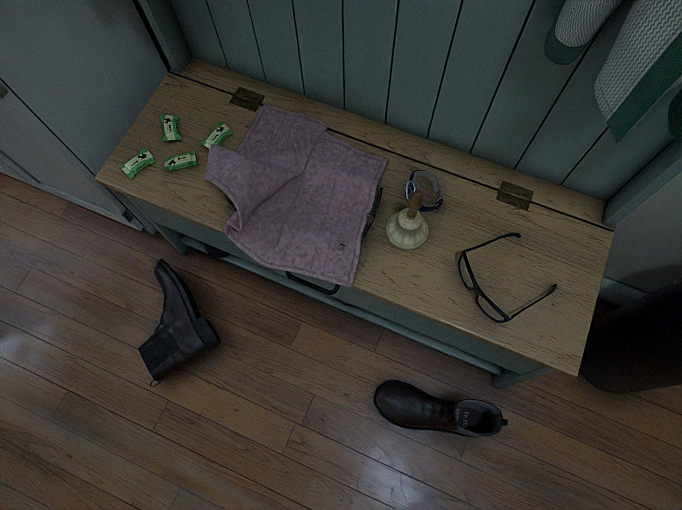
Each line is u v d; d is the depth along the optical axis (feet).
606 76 1.840
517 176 3.201
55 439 4.100
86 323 4.456
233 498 3.921
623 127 1.803
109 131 3.628
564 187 3.167
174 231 4.323
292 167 3.153
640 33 1.615
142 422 4.139
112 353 4.354
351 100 3.279
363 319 4.436
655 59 1.586
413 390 4.038
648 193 2.648
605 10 1.728
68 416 4.165
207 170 2.979
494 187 3.178
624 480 3.935
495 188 3.180
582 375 4.234
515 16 2.232
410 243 2.996
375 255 3.013
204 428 4.115
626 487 3.917
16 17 2.641
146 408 4.180
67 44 3.004
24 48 2.749
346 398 4.188
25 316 4.487
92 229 4.796
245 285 4.568
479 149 3.182
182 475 3.987
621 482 3.930
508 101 2.708
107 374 4.288
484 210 3.115
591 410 4.129
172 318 4.203
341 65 3.010
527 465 3.982
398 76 2.889
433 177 3.142
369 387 4.218
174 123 3.336
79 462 4.033
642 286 4.082
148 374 4.283
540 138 2.863
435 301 2.902
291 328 4.414
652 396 4.165
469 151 3.245
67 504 3.923
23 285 4.596
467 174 3.211
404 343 4.352
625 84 1.743
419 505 3.886
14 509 3.916
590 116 2.567
